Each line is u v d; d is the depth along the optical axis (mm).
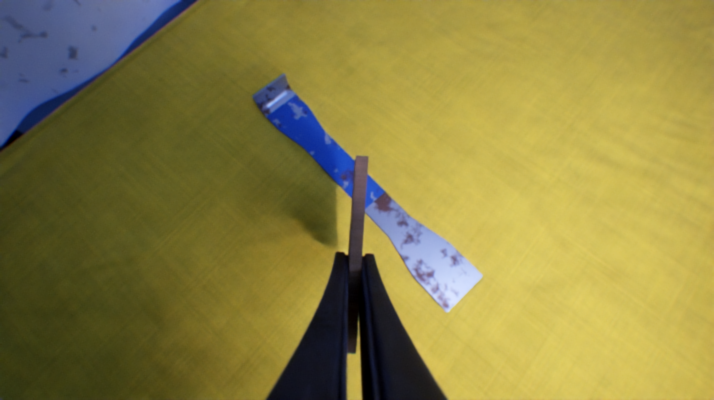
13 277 260
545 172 271
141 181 283
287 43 327
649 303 235
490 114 291
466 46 317
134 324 245
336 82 309
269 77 314
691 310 233
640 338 228
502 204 264
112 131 301
